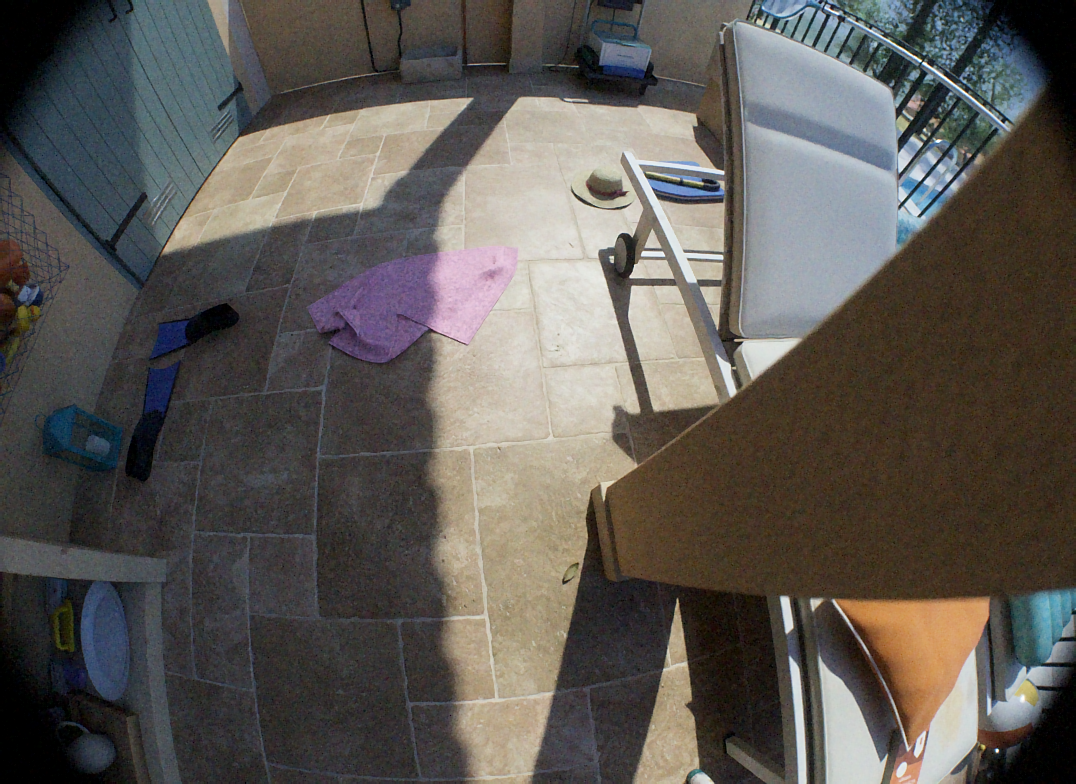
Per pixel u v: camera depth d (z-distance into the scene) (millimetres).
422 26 1725
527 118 1666
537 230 1267
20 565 265
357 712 616
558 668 709
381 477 866
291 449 870
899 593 146
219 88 1283
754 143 561
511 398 984
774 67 501
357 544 791
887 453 167
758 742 619
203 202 1301
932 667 319
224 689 576
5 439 446
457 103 1720
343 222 1238
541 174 1428
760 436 294
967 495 112
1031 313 77
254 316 1036
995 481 97
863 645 389
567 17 1786
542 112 1712
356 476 860
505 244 1225
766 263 641
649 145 1639
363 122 1604
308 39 1592
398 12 1567
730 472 342
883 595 157
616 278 1195
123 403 854
